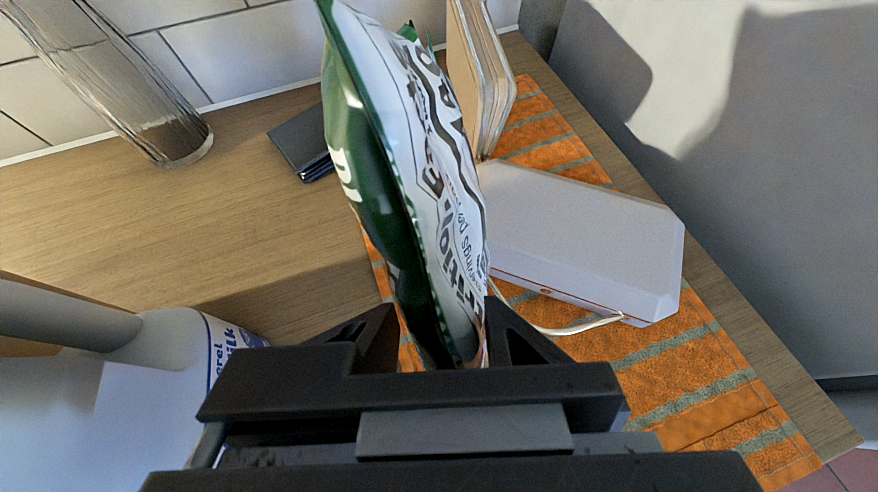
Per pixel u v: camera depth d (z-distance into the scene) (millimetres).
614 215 286
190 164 402
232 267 337
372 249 336
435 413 65
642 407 264
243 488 56
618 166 379
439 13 448
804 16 239
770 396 265
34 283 219
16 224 370
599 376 65
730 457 52
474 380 67
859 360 275
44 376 119
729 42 288
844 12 220
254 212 367
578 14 438
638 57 375
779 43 257
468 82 329
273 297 321
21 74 348
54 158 414
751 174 306
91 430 127
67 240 358
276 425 75
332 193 375
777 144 279
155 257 345
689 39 318
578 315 299
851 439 253
